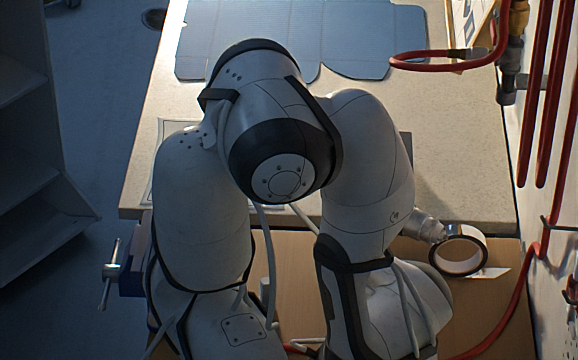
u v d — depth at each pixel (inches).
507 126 93.75
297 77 52.75
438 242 73.10
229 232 53.59
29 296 125.67
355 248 55.31
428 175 89.34
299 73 53.62
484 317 77.82
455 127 94.16
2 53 127.68
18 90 122.39
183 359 58.32
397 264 56.41
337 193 54.10
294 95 51.18
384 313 59.86
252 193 49.75
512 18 69.76
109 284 76.65
